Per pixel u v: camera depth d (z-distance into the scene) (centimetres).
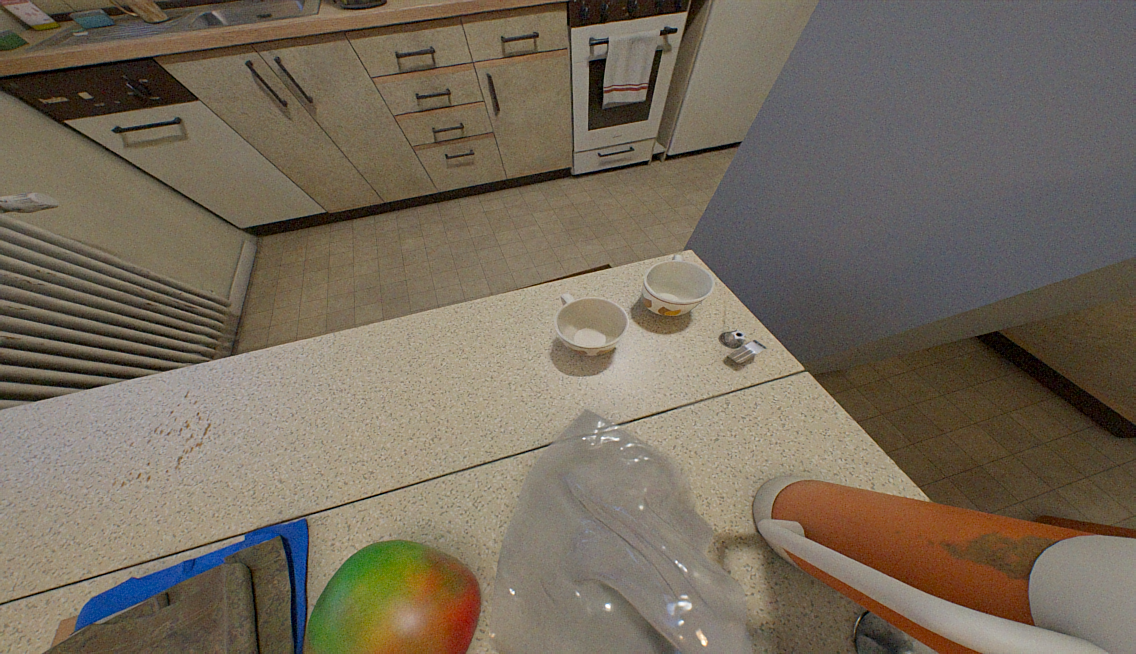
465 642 19.0
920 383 102.6
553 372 34.8
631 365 34.8
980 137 33.1
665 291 39.5
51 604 25.3
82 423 34.1
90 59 87.6
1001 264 34.0
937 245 39.0
